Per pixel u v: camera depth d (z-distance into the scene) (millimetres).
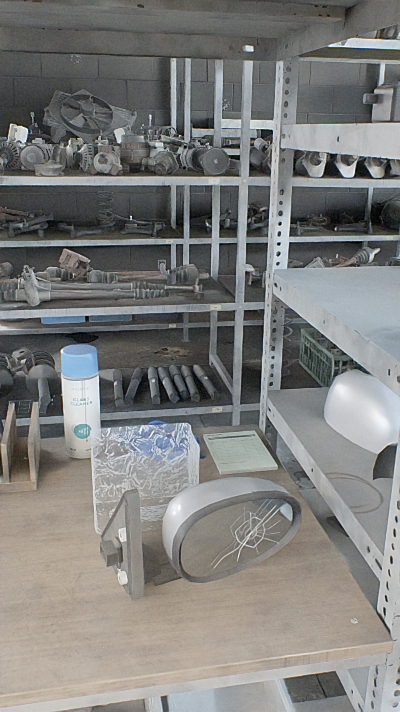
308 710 1607
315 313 1007
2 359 3438
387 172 3242
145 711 1195
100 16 921
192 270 3412
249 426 1331
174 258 5177
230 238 4582
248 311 5053
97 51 1065
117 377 3480
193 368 3673
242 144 2867
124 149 2999
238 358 3197
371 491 961
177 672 728
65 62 4634
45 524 992
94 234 4609
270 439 1367
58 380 3357
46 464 1169
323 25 910
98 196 4644
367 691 875
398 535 766
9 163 3104
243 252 3027
